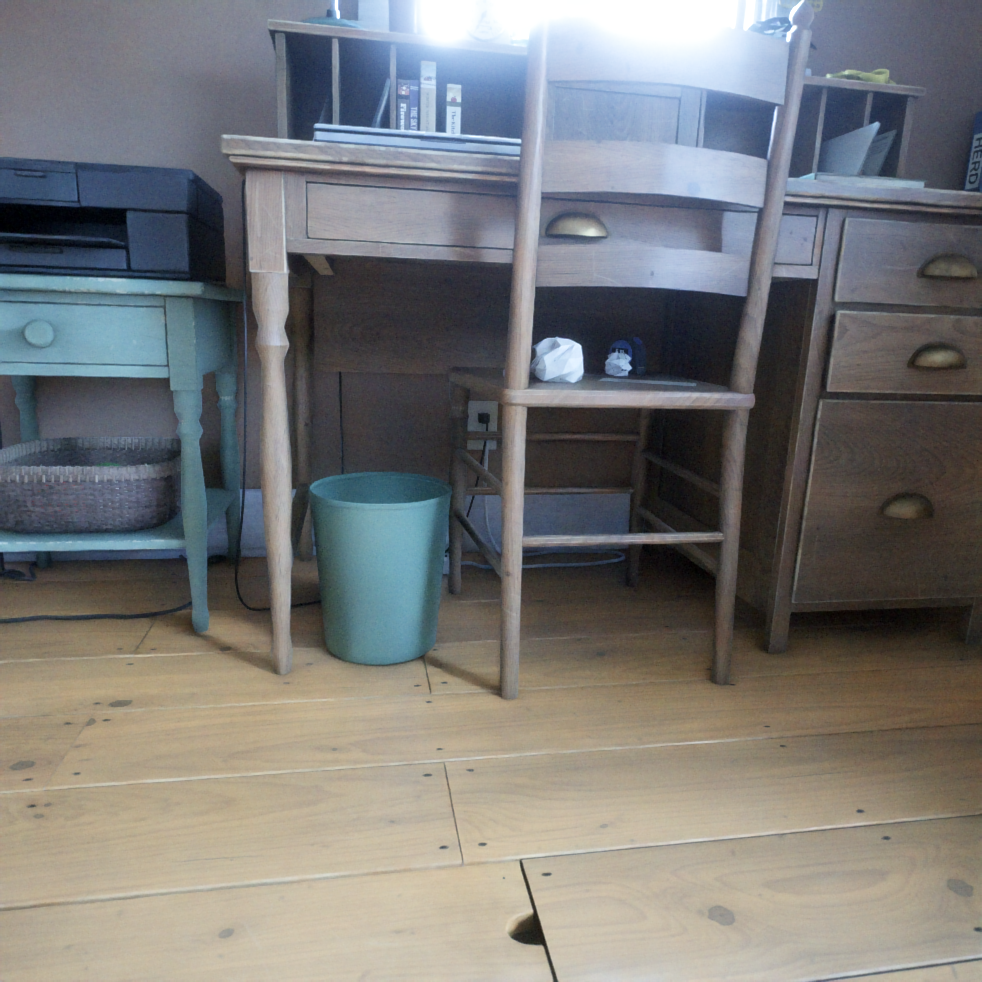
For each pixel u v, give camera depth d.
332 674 1.112
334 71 1.260
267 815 0.796
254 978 0.602
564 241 1.021
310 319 1.562
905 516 1.177
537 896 0.697
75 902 0.675
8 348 1.083
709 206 1.043
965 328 1.132
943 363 1.109
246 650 1.181
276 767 0.879
